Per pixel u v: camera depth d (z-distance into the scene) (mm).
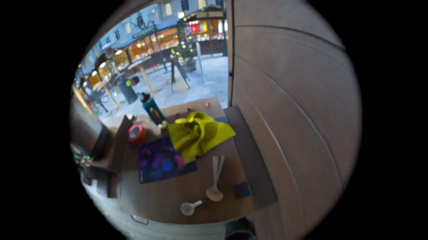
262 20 146
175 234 550
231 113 509
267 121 280
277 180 239
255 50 237
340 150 55
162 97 2347
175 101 2166
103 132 279
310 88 110
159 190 271
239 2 173
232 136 420
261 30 171
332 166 66
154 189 271
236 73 444
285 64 152
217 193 262
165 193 266
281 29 115
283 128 209
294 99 161
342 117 55
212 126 443
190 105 572
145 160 352
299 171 150
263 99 279
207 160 357
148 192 258
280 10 82
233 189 277
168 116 526
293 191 157
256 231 388
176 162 353
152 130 466
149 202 230
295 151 169
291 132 180
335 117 68
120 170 293
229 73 475
